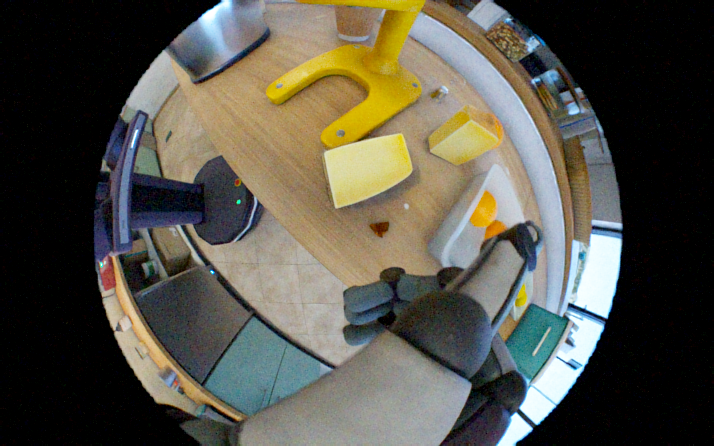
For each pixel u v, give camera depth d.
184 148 0.820
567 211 0.152
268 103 0.182
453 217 0.239
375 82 0.181
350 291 0.074
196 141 0.847
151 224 0.300
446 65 0.214
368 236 0.222
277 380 0.637
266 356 0.754
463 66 0.194
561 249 0.245
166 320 0.306
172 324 0.331
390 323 0.083
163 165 0.765
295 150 0.198
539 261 0.318
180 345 0.295
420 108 0.216
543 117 0.101
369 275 0.227
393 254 0.229
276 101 0.174
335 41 0.178
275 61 0.168
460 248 0.246
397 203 0.223
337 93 0.196
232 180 0.746
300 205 0.206
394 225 0.225
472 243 0.250
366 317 0.079
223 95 0.161
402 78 0.185
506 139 0.251
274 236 1.054
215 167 0.714
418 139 0.220
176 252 0.680
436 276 0.066
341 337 1.190
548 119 0.103
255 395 0.427
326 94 0.194
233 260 1.018
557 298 0.306
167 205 0.408
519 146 0.246
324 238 0.214
